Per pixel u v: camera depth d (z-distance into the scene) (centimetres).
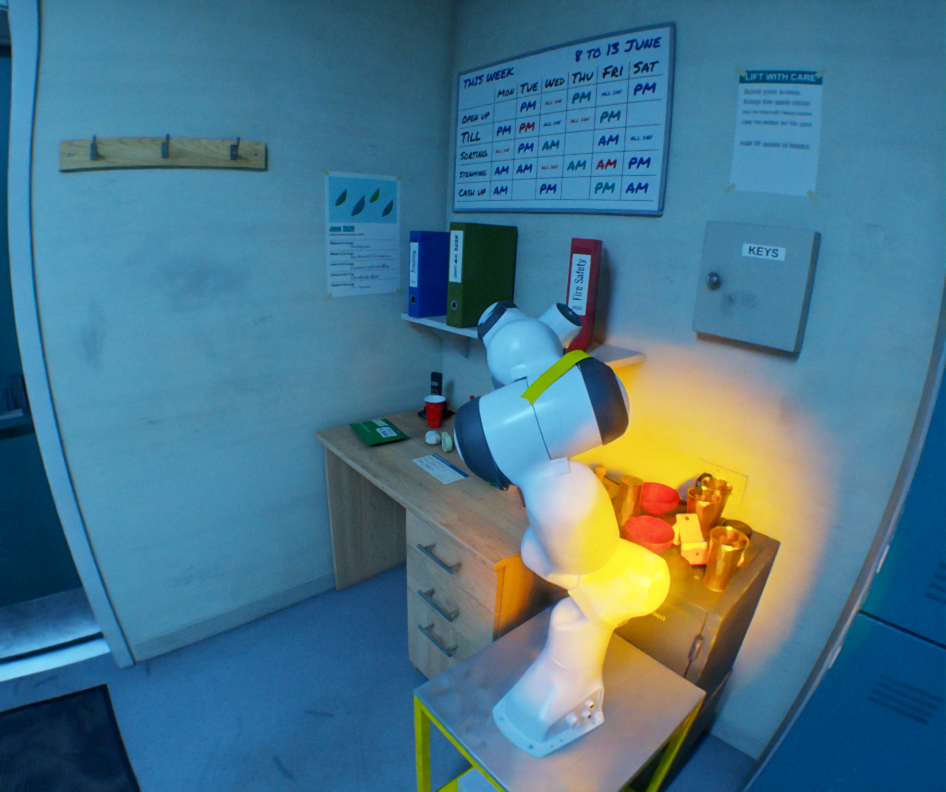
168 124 116.3
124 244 118.6
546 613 112.6
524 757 76.6
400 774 123.9
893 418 90.4
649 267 130.3
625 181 128.8
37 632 135.1
